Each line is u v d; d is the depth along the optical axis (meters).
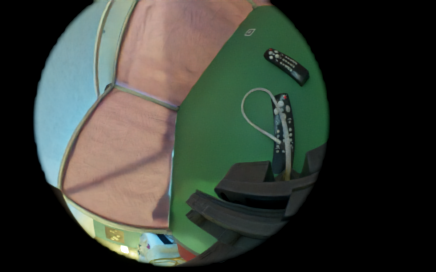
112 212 0.239
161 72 0.710
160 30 0.437
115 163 0.439
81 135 0.382
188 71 0.689
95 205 0.205
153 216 0.339
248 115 0.233
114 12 0.431
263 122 0.181
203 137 0.412
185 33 0.456
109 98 0.667
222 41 0.479
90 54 0.799
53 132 0.423
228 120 0.307
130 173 0.457
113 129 0.559
